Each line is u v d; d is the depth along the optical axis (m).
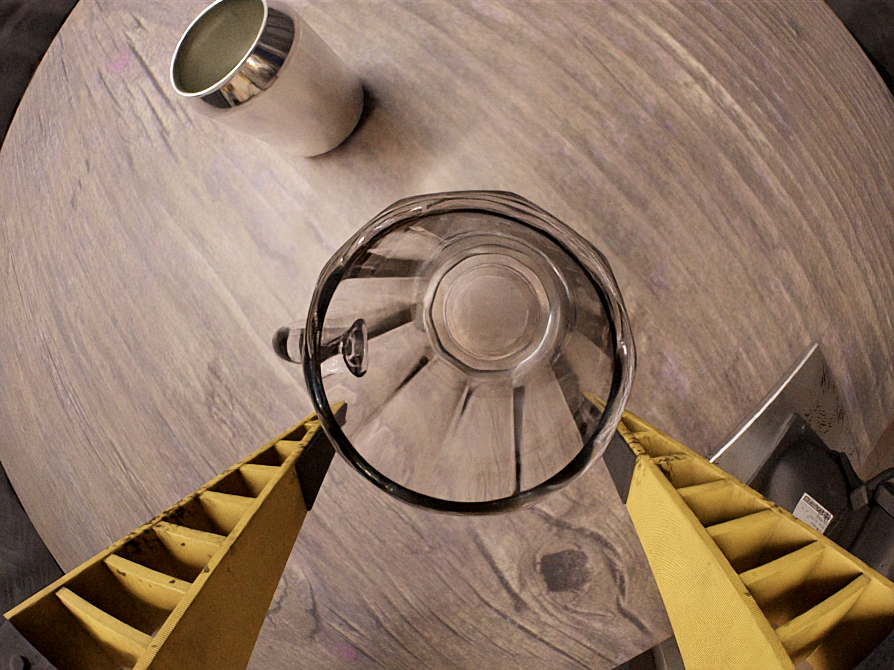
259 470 0.082
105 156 0.276
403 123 0.227
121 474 0.328
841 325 0.188
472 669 0.283
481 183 0.225
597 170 0.212
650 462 0.077
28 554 0.404
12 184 0.328
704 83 0.187
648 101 0.198
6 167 0.332
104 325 0.300
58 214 0.301
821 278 0.188
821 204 0.180
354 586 0.286
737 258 0.202
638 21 0.188
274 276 0.257
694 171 0.200
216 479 0.077
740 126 0.187
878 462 0.823
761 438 0.204
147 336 0.288
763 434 0.204
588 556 0.247
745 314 0.206
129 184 0.273
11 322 0.357
